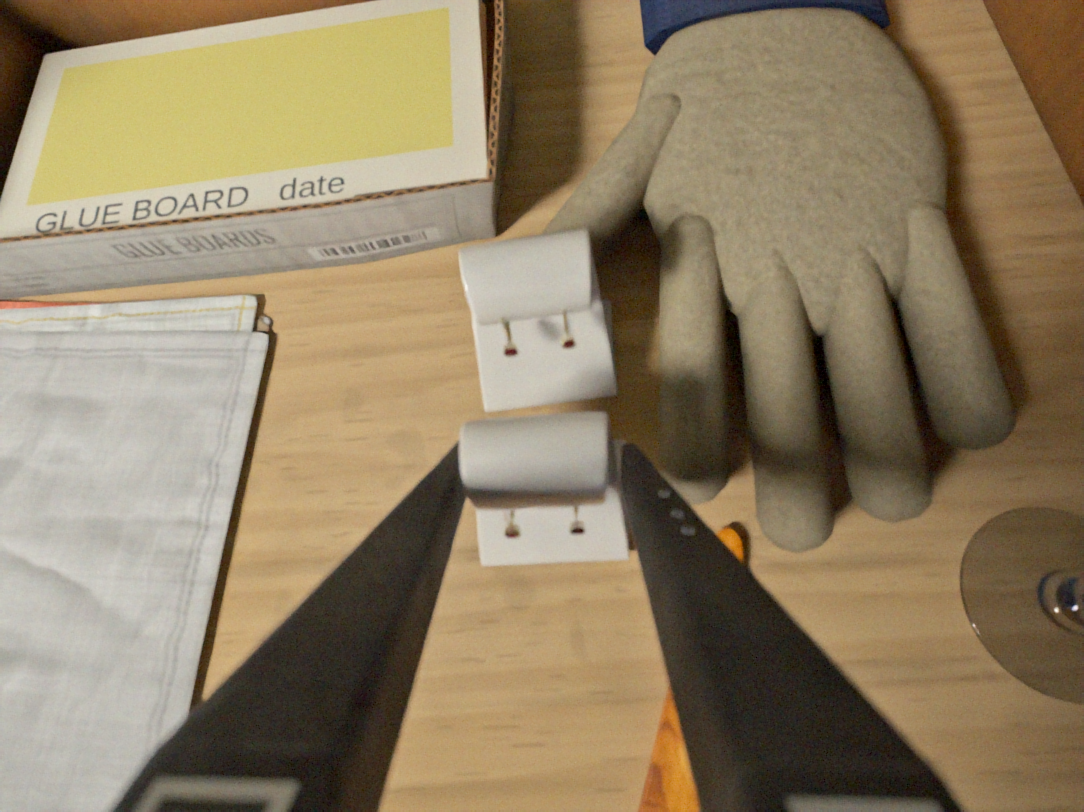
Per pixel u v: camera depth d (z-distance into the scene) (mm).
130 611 173
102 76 241
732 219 173
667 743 146
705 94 188
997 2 212
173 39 244
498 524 155
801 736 61
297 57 232
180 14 248
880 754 59
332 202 178
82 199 219
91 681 167
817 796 54
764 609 82
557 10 244
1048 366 172
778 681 68
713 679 70
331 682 68
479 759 153
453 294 203
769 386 157
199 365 199
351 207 179
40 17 248
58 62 247
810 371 158
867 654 152
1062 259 182
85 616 174
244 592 175
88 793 157
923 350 161
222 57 237
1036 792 138
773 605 83
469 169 203
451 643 164
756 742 60
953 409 152
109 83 239
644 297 194
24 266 201
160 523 181
